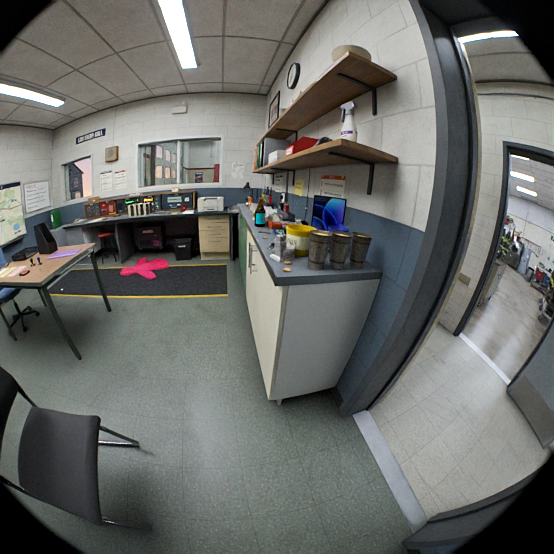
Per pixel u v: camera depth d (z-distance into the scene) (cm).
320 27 68.9
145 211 255.2
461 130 31.0
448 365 111.1
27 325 100.0
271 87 227.4
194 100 239.3
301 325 73.6
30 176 147.6
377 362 69.7
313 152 70.9
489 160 84.2
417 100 37.5
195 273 257.4
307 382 94.1
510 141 50.5
